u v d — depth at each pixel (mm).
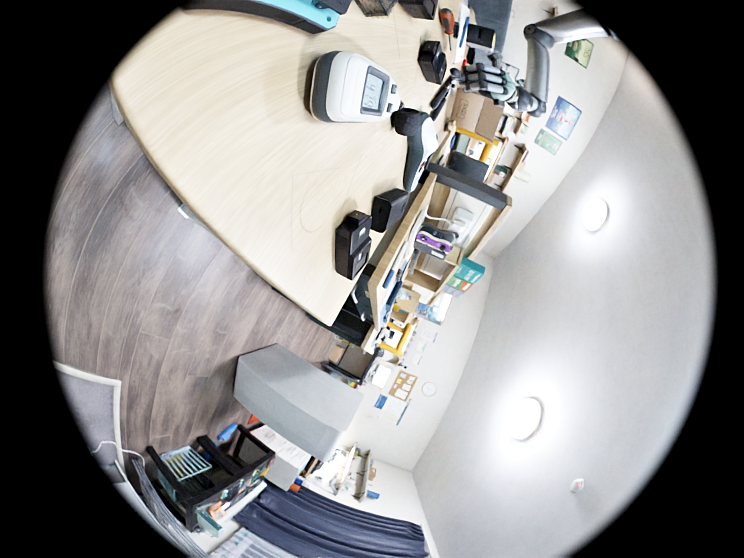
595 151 1101
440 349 3753
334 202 198
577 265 1471
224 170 73
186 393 622
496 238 4013
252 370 1011
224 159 69
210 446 682
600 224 1114
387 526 915
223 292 818
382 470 2455
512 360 2130
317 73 72
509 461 1063
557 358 1324
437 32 145
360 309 894
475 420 2132
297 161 121
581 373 922
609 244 978
